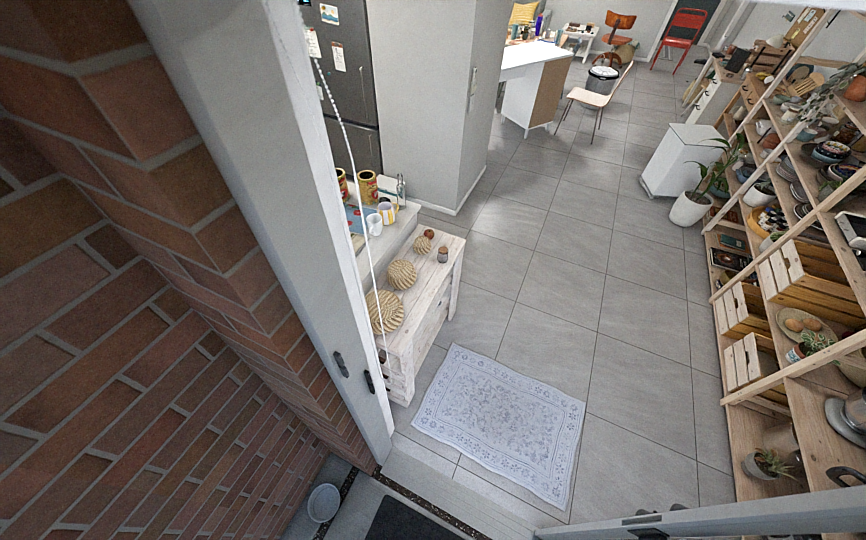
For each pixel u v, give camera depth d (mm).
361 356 925
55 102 306
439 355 2203
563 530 1268
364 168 3277
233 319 607
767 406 1860
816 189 1955
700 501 1692
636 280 2652
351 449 1260
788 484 1699
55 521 604
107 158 344
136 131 303
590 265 2753
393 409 1971
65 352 530
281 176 434
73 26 246
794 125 2416
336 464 1780
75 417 575
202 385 814
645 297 2542
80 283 517
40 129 372
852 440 1444
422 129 2655
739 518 567
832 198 1760
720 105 3759
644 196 3390
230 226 429
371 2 2164
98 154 347
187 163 354
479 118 2802
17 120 384
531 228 3046
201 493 947
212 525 1047
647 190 3390
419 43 2208
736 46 4076
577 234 3000
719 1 6262
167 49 285
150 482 769
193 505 933
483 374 2115
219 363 840
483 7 2043
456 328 2341
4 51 282
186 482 877
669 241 2955
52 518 597
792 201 2135
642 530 823
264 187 415
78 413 578
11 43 267
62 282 496
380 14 2191
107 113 280
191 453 858
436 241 1863
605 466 1789
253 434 1083
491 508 1660
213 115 327
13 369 478
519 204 3277
